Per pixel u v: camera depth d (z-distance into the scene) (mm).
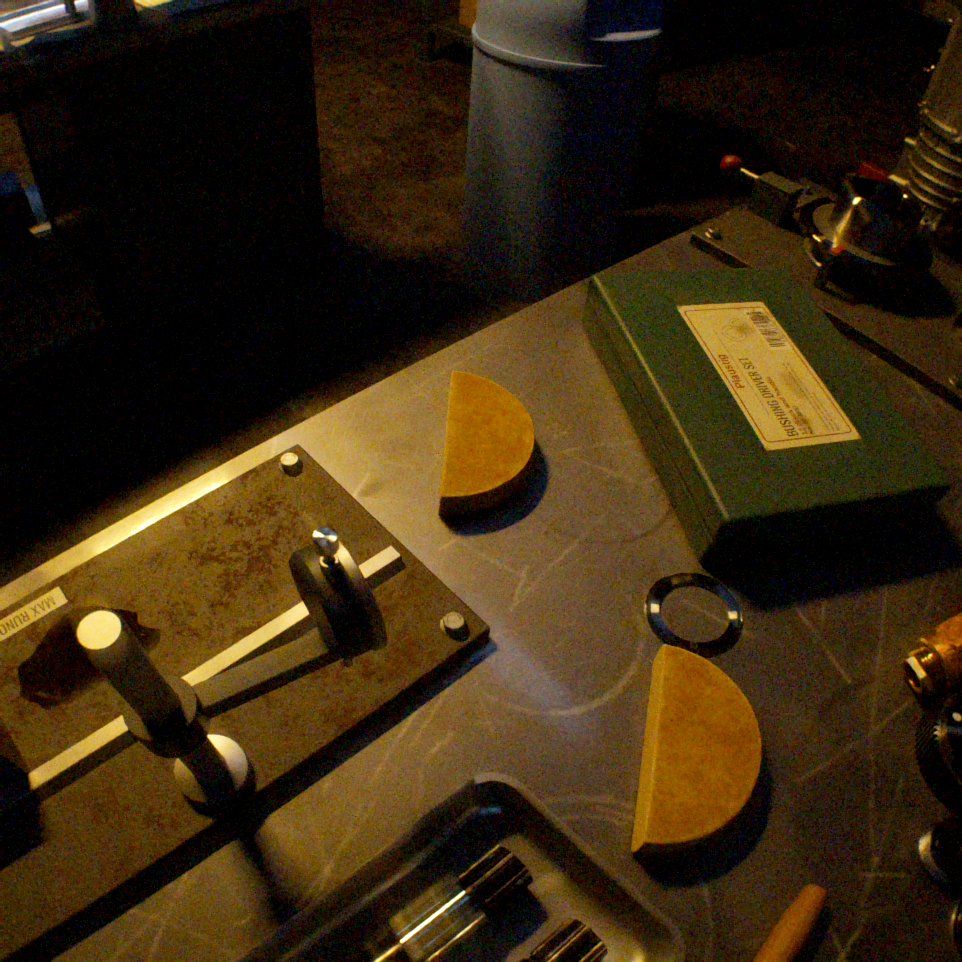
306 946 378
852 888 408
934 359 718
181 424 1816
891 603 545
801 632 526
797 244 838
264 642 479
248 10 1412
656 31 1628
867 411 592
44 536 1583
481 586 540
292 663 366
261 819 426
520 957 382
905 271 749
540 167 1832
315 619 359
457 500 560
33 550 1557
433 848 420
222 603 503
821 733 476
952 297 799
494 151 1860
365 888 394
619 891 383
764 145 3056
